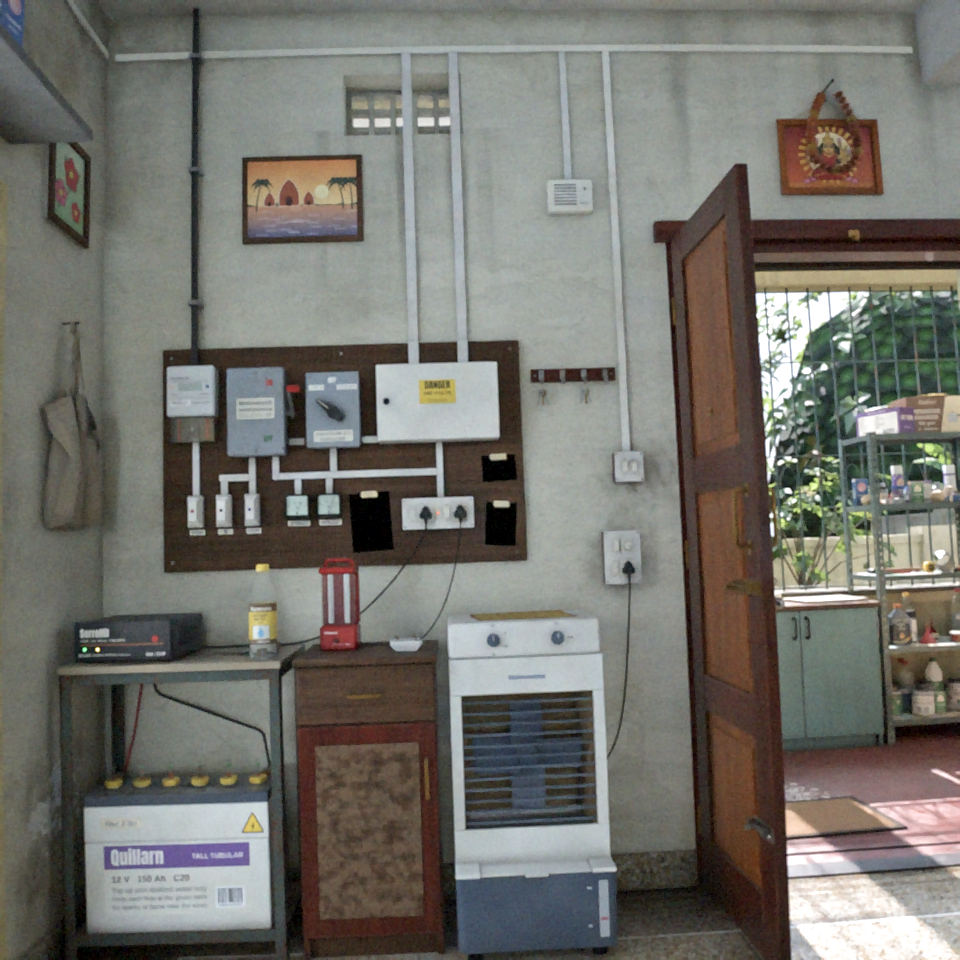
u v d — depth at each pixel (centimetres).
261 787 231.8
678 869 265.0
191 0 274.0
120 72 280.0
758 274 483.9
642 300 280.0
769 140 285.9
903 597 472.3
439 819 229.1
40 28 231.0
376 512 269.7
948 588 472.4
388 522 269.6
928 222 281.8
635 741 268.8
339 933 223.9
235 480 268.1
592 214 281.7
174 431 266.5
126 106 279.2
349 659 228.8
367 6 281.7
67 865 221.7
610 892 222.2
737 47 286.9
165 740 263.9
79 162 253.9
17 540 213.3
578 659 235.0
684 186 283.6
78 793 242.3
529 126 283.3
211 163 278.6
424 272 278.2
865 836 300.7
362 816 226.1
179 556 266.7
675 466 276.1
